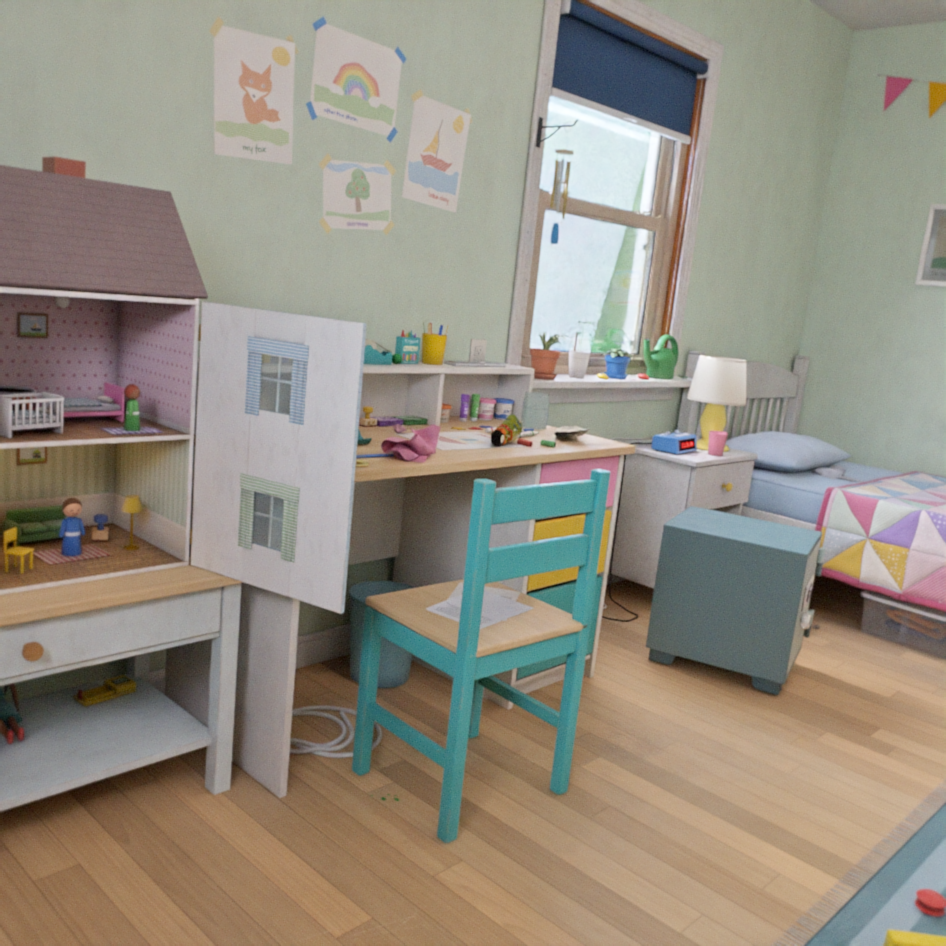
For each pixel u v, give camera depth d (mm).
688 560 2839
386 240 2555
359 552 2668
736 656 2811
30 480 1944
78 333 1951
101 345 1991
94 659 1716
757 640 2775
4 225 1573
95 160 1951
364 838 1876
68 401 1840
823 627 3469
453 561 2621
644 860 1900
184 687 2242
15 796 1677
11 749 1830
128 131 1988
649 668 2905
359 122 2407
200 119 2098
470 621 1788
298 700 2444
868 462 4344
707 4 3391
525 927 1663
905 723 2696
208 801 1947
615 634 3170
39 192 1652
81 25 1875
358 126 2408
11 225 1581
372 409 2476
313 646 2660
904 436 4223
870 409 4320
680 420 3822
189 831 1839
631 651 3031
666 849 1947
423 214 2630
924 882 1917
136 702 2073
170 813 1891
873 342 4288
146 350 1929
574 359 3164
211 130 2122
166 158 2060
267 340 1709
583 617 2026
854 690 2900
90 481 2038
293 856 1795
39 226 1617
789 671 2834
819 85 4122
